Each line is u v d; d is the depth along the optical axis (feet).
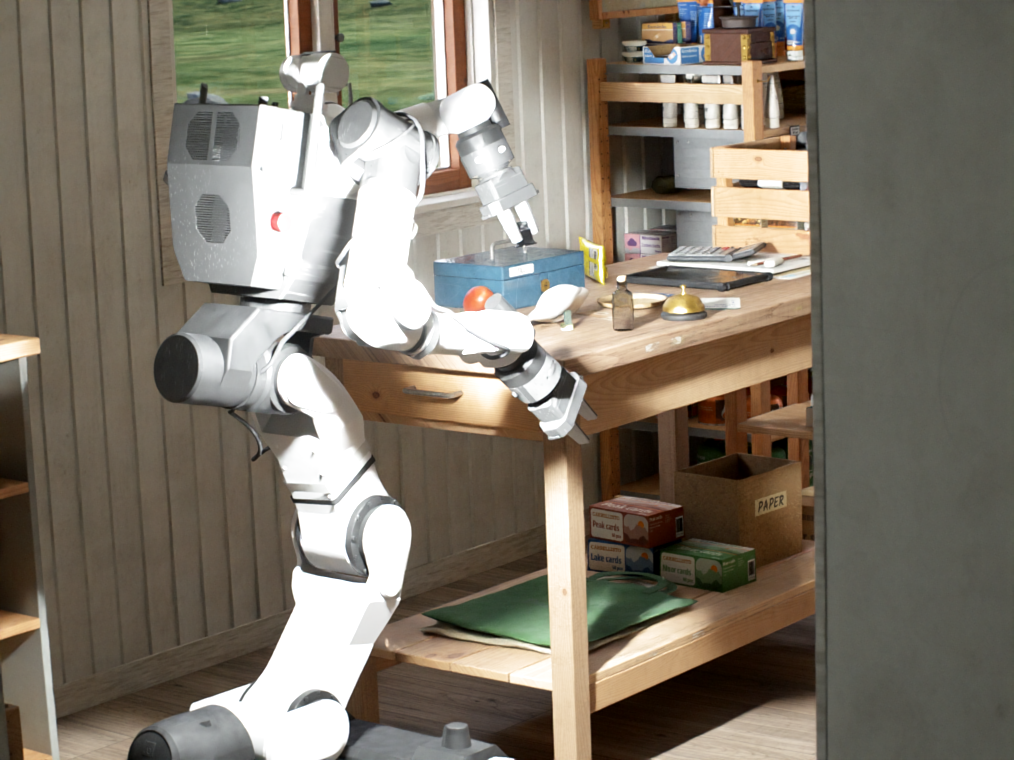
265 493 19.037
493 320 13.560
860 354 4.453
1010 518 4.319
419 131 13.409
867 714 4.564
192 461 18.447
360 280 13.089
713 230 18.730
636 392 15.579
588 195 21.836
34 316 17.155
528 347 13.744
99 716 17.557
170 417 18.207
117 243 17.667
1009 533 4.325
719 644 16.511
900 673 4.507
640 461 22.749
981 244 4.268
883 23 4.313
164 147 17.904
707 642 16.398
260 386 13.653
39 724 15.750
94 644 17.792
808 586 17.322
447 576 20.740
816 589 4.590
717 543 17.557
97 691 17.813
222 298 18.519
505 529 21.320
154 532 18.171
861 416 4.472
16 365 15.303
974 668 4.410
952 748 4.463
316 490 14.229
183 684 18.256
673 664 16.116
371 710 16.413
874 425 4.459
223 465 18.672
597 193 21.684
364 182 13.308
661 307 16.459
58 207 17.242
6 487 15.291
